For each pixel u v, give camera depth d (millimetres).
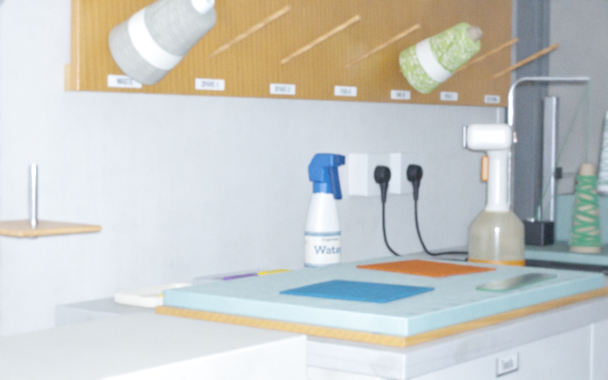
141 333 1299
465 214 2788
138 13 1800
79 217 1838
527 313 1753
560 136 4215
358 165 2393
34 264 1771
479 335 1596
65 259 1819
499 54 2828
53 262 1800
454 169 2740
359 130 2431
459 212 2765
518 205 4214
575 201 2581
